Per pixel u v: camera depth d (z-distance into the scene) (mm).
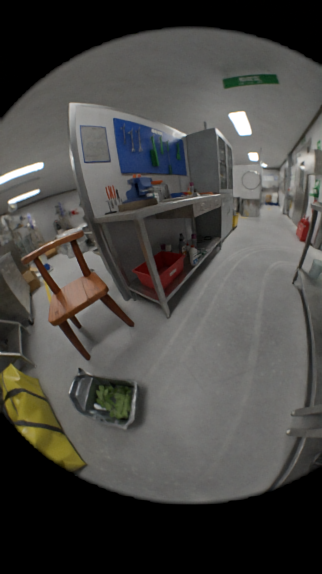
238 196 4242
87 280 833
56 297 678
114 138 712
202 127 2024
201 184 1720
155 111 1288
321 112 632
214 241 1834
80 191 663
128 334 899
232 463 184
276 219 3599
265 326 838
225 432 344
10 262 922
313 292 781
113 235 975
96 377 510
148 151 1020
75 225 5406
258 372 585
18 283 953
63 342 790
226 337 819
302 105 720
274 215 4154
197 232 2191
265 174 6788
